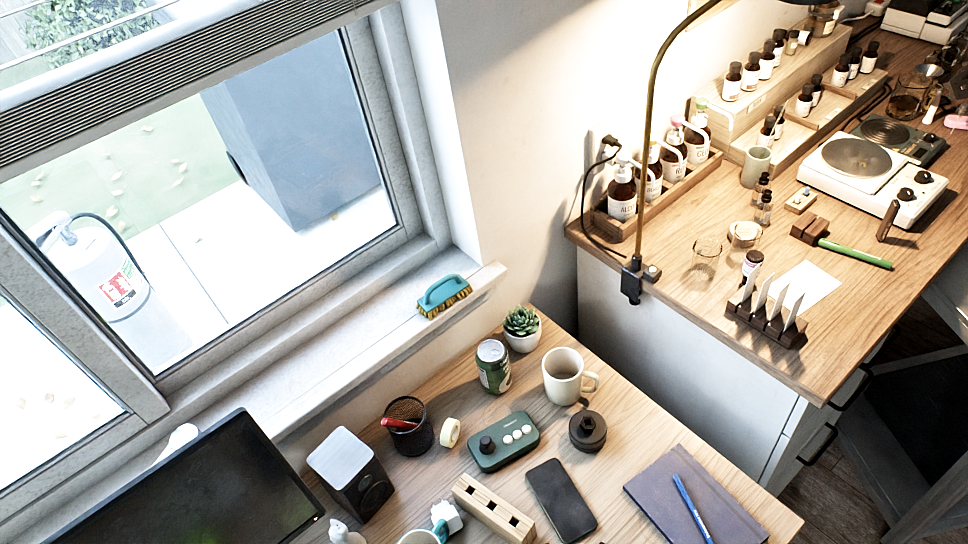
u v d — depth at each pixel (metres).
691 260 1.274
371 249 1.250
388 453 1.226
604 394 1.262
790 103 1.524
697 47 1.402
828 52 1.556
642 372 1.508
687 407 1.431
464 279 1.239
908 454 1.676
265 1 0.748
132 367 0.998
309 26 0.801
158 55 0.702
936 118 1.498
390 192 1.211
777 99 1.496
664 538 1.056
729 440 1.366
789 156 1.403
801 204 1.325
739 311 1.147
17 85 0.665
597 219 1.354
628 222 1.315
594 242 1.337
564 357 1.259
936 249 1.219
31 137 0.661
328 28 0.820
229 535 0.831
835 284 1.187
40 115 0.654
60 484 1.004
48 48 0.639
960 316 1.217
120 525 0.693
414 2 0.926
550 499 1.117
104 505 0.666
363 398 1.248
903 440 1.684
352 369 1.146
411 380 1.328
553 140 1.227
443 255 1.325
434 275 1.287
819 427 1.477
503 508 1.059
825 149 1.366
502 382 1.254
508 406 1.269
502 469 1.176
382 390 1.277
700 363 1.291
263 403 1.116
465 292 1.229
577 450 1.185
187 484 0.730
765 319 1.116
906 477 1.641
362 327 1.213
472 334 1.394
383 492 1.125
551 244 1.420
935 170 1.373
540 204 1.310
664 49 0.923
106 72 0.674
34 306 0.833
